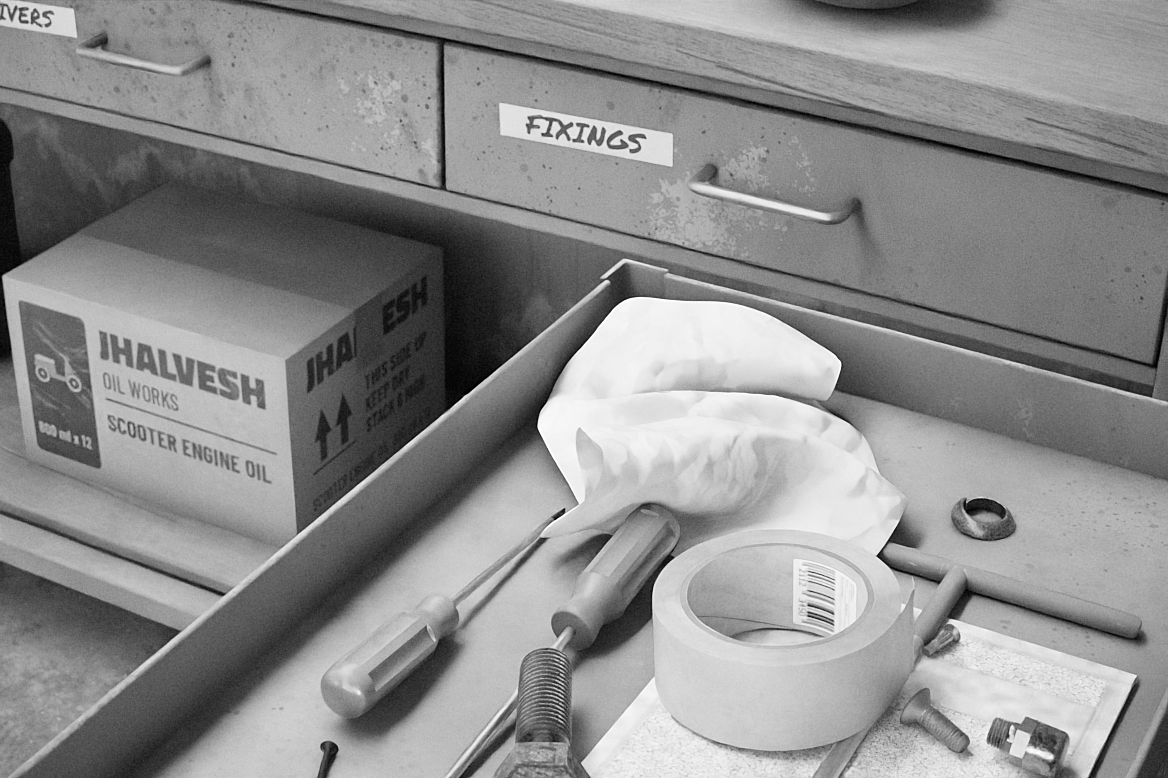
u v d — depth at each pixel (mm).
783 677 836
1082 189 1283
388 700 896
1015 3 1398
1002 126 1268
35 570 2020
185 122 1639
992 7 1388
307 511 1971
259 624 912
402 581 976
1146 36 1346
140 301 1963
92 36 1648
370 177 1572
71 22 1652
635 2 1378
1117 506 1043
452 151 1519
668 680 874
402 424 2097
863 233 1378
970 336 1375
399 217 2278
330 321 1931
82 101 1687
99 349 1986
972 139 1308
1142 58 1307
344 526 959
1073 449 1086
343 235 2098
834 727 853
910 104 1293
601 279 1163
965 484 1060
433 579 978
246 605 898
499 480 1057
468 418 1045
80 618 2180
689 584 893
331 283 2000
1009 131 1267
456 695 900
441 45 1486
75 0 1639
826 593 917
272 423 1910
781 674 835
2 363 2305
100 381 2007
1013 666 916
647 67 1405
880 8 1379
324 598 959
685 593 885
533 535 1000
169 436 1992
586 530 1017
